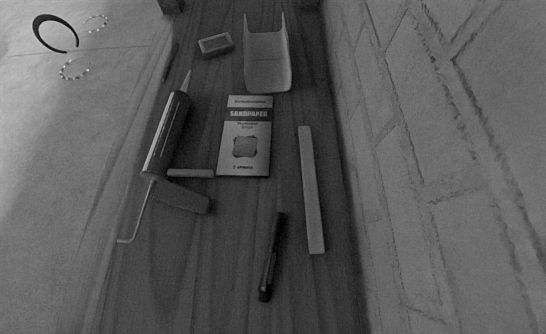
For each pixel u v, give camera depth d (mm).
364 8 355
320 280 366
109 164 459
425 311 208
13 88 859
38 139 747
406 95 243
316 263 377
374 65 325
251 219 410
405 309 244
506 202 131
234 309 349
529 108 116
